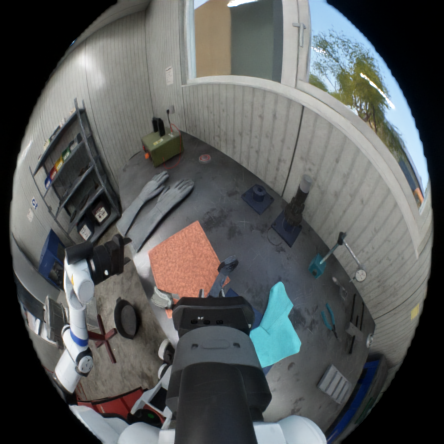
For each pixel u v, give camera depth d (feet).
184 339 0.318
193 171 2.428
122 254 1.103
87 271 0.567
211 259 1.575
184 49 1.573
